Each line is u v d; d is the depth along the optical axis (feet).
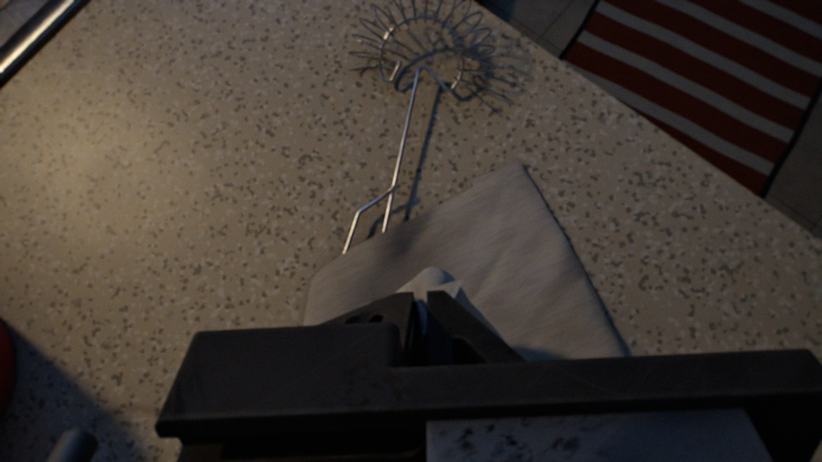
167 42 1.029
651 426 0.232
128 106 1.006
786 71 4.007
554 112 0.938
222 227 0.940
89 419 0.887
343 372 0.257
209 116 0.988
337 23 1.009
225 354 0.272
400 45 0.989
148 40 1.033
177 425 0.246
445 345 0.380
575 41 4.191
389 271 0.877
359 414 0.240
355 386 0.250
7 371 0.893
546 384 0.243
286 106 0.980
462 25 0.987
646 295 0.860
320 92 0.981
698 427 0.230
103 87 1.019
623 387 0.239
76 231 0.960
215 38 1.022
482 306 0.872
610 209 0.894
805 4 4.108
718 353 0.250
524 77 0.956
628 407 0.237
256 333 0.282
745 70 4.033
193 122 0.988
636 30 4.171
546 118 0.936
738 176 3.868
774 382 0.235
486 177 0.918
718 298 0.850
